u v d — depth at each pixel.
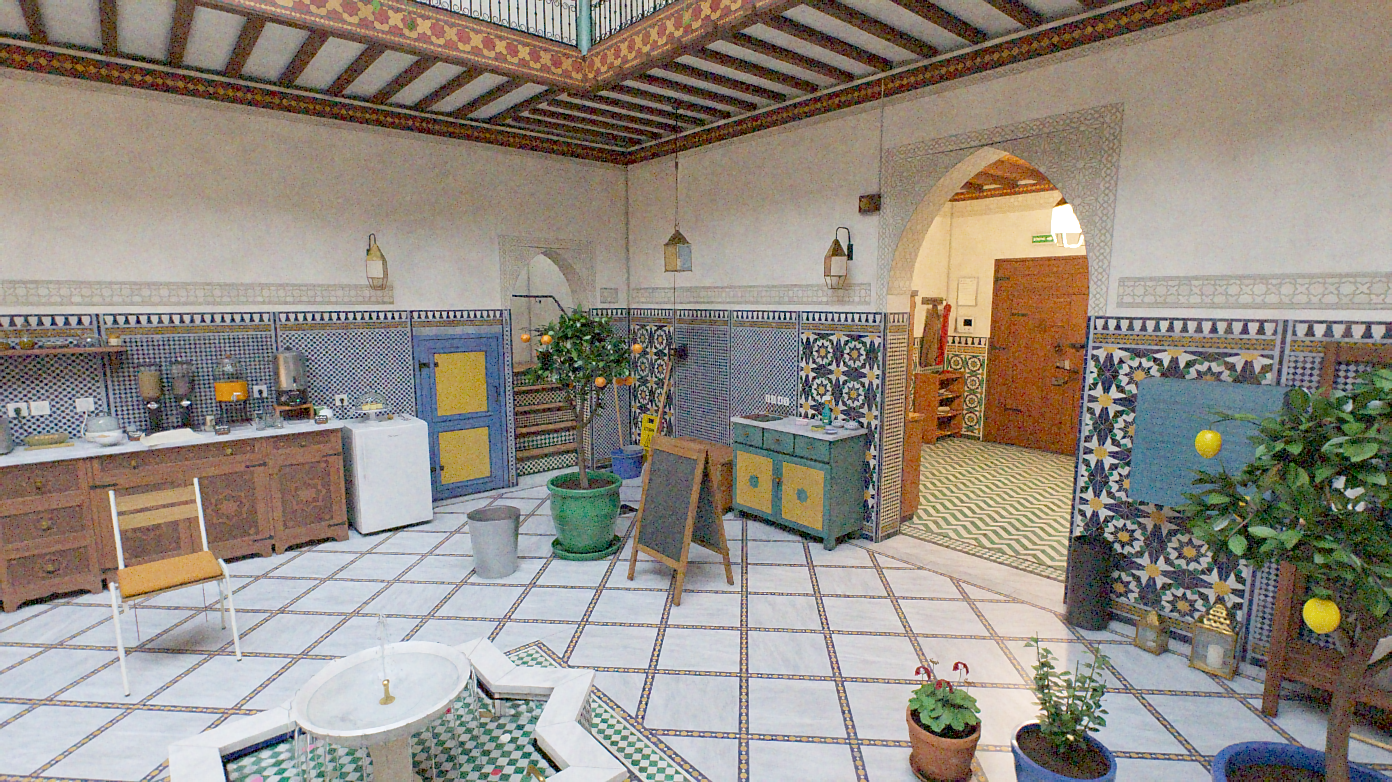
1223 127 3.175
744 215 5.640
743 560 4.592
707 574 4.358
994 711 2.911
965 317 8.447
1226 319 3.231
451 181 5.706
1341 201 2.894
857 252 4.812
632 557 4.265
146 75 4.347
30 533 3.847
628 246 6.961
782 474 5.010
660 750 2.658
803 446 4.825
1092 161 3.607
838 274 4.715
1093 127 3.588
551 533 5.120
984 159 4.237
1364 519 1.413
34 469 3.830
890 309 4.702
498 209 6.005
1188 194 3.302
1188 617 3.465
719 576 4.326
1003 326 8.126
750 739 2.726
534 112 5.509
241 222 4.768
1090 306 3.680
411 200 5.509
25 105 4.007
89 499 3.994
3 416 4.085
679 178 6.238
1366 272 2.854
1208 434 1.710
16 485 3.788
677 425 6.604
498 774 2.041
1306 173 2.970
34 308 4.125
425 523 5.347
